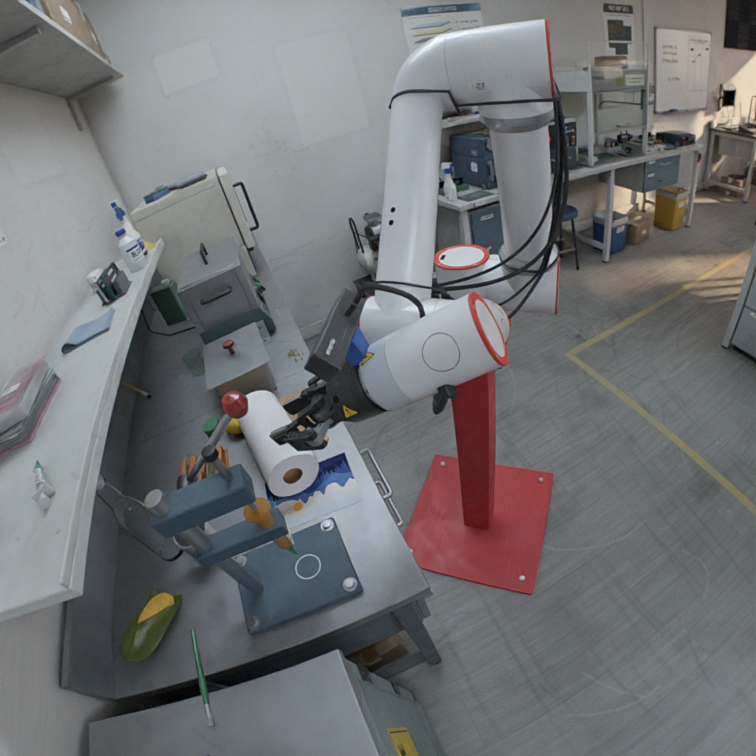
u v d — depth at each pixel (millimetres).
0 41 561
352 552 615
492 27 390
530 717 885
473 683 1015
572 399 1792
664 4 2059
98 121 1553
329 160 2152
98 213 1414
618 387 1762
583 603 1105
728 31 2317
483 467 1147
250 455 840
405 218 479
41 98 1043
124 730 379
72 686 402
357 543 626
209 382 921
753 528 1042
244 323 1158
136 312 813
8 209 748
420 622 705
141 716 396
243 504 432
